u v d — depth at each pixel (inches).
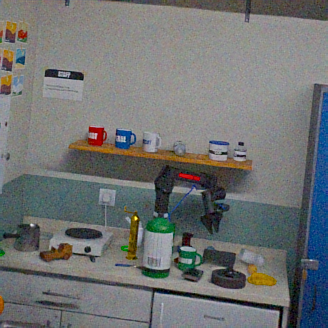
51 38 150.92
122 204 149.72
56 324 128.34
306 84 144.28
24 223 151.90
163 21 147.75
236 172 146.50
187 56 147.27
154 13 147.96
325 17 143.50
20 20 139.75
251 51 145.55
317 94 132.80
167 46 147.76
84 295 127.56
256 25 145.30
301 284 127.65
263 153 145.70
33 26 147.85
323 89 126.37
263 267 139.01
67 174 151.14
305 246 127.40
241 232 146.63
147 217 149.09
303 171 144.75
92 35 149.76
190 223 147.95
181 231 148.23
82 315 127.68
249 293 123.24
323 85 135.11
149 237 126.25
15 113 142.45
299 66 144.38
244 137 146.13
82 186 150.75
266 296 122.69
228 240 147.01
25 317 129.05
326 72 143.72
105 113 149.78
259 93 145.53
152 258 125.86
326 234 126.92
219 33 146.31
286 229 145.43
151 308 127.01
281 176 145.34
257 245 146.27
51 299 128.36
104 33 149.42
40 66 151.37
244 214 146.46
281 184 145.38
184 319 125.33
